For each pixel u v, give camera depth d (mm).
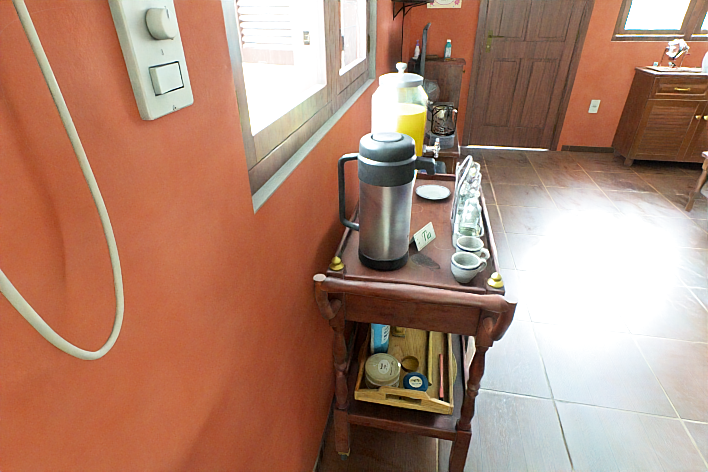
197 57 427
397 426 1090
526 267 2191
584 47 3465
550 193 3052
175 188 409
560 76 3611
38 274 269
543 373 1558
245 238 584
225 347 551
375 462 1260
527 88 3719
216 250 503
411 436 1335
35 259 266
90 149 302
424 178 1396
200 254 467
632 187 3135
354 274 866
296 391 927
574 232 2523
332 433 1348
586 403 1439
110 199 325
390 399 1119
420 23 3618
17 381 261
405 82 1061
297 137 867
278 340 769
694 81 3094
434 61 3448
